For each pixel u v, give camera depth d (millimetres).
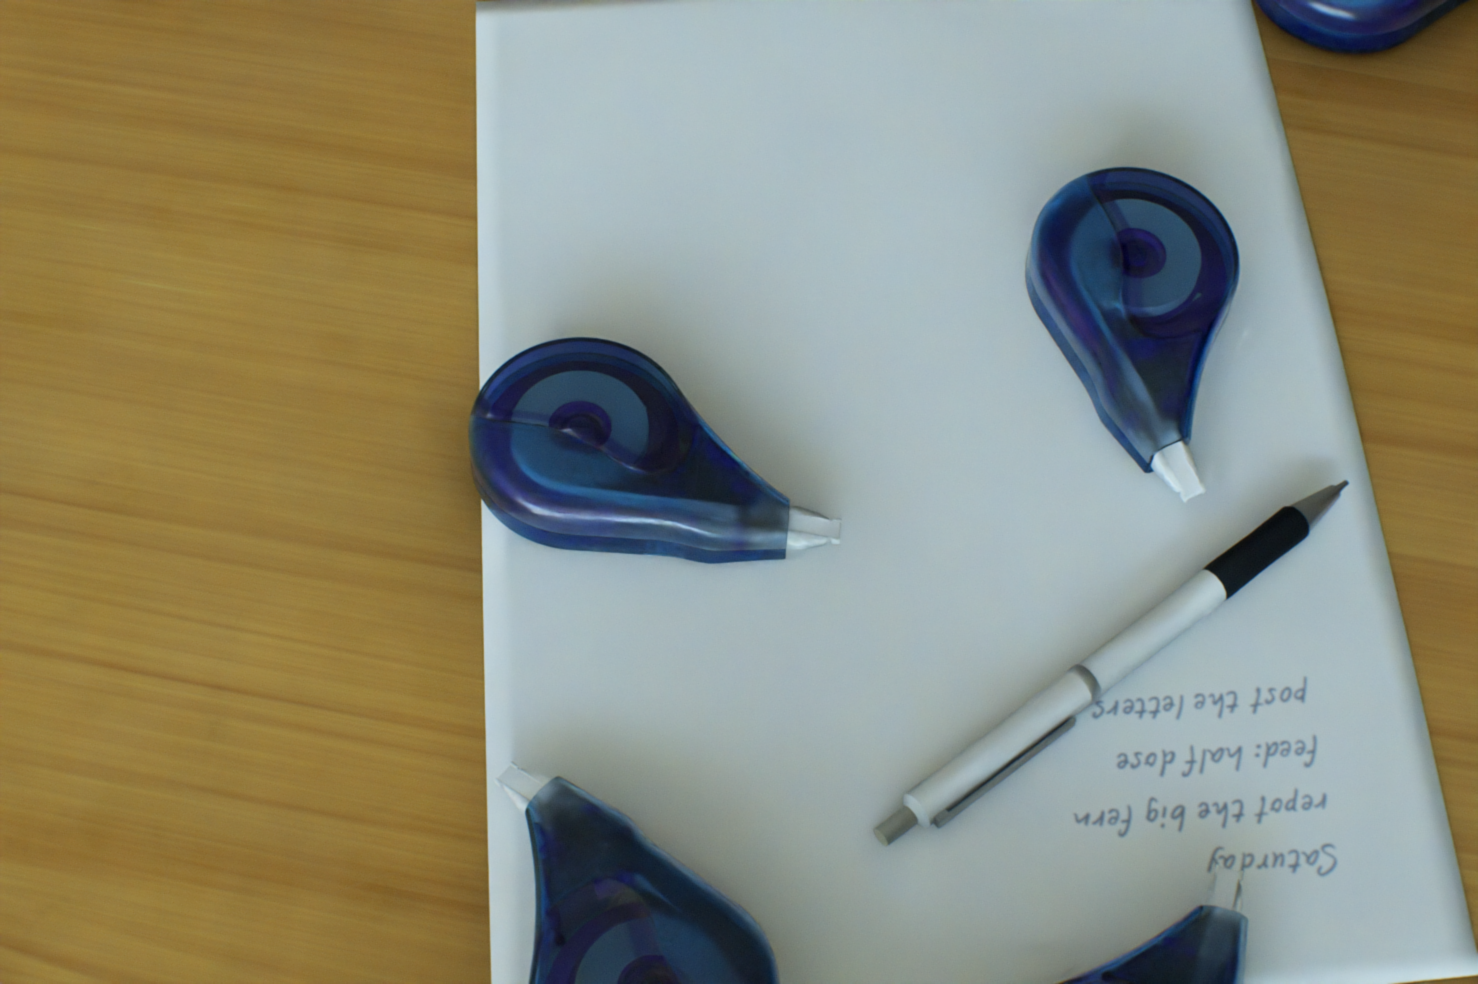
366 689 578
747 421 618
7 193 658
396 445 614
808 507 604
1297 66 682
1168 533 600
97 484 608
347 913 548
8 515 603
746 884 551
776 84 676
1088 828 558
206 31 689
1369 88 678
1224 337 631
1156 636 576
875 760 568
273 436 616
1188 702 576
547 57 682
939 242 647
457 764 568
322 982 539
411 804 562
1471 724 572
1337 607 589
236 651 583
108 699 576
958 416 618
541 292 639
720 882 552
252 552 598
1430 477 609
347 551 598
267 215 653
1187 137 667
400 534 600
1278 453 613
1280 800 562
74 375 626
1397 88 678
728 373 625
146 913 547
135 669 580
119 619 588
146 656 582
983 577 594
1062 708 566
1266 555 588
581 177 659
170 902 549
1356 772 566
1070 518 602
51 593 591
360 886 551
